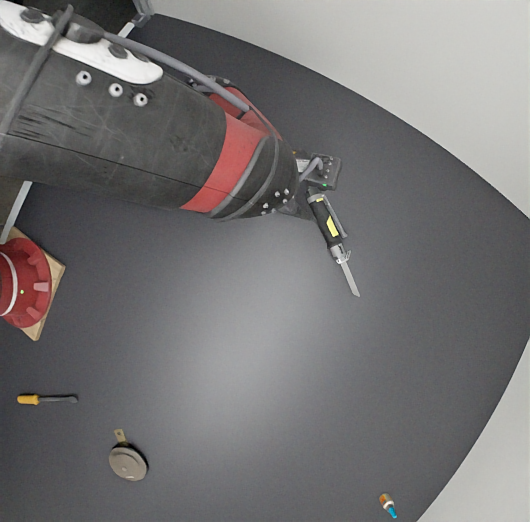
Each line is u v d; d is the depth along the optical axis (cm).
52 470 59.7
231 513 59.6
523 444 45.5
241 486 59.9
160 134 15.7
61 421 60.3
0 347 60.8
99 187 16.3
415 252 61.7
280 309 61.3
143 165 16.2
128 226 61.9
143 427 60.4
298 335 61.2
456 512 50.2
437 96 49.1
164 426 60.4
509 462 46.2
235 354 61.0
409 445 60.2
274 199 26.7
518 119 39.8
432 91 48.7
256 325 61.2
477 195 62.2
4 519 58.4
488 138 49.7
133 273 61.6
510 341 61.0
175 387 60.7
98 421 60.4
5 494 59.0
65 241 61.8
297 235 61.8
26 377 60.6
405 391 60.7
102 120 13.1
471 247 61.8
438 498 58.7
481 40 31.5
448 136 57.8
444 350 61.0
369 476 59.9
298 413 60.6
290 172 26.5
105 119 13.2
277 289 61.5
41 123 11.1
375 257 61.7
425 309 61.3
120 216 62.0
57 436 60.1
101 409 60.5
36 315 58.1
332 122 62.7
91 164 14.3
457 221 62.0
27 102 10.1
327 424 60.5
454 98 46.6
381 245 61.8
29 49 9.3
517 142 44.7
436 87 47.1
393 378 60.8
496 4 24.3
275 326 61.2
